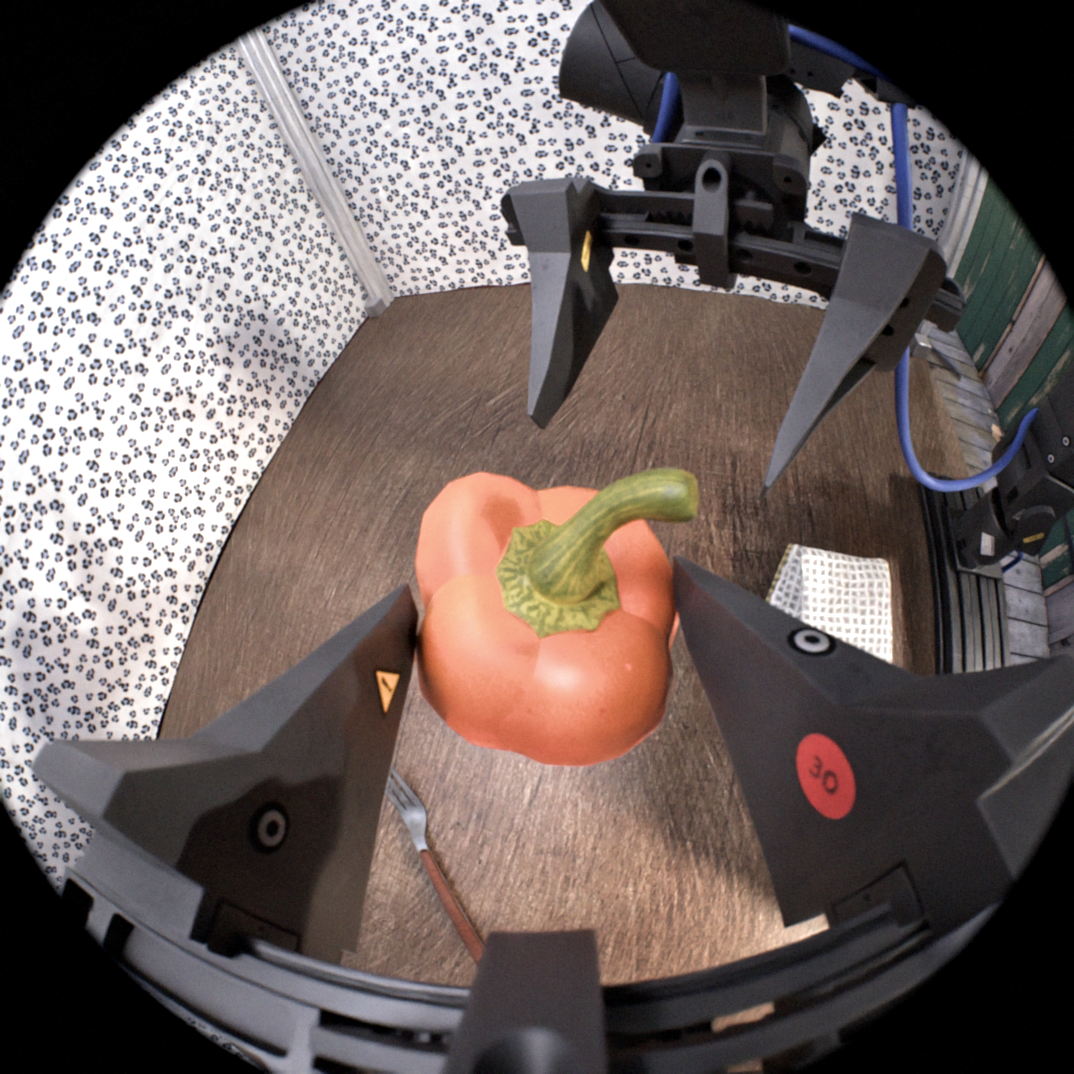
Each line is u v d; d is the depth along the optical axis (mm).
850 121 210
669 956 212
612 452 422
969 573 251
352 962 240
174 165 231
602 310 141
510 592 88
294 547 458
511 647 82
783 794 52
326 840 53
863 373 102
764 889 222
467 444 467
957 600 248
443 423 491
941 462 333
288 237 451
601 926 236
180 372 368
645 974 208
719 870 239
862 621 268
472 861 279
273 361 511
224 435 460
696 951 210
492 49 253
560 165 406
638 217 120
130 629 352
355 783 65
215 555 483
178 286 323
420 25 217
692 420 421
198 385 399
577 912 246
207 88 192
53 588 248
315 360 589
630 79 93
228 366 435
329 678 62
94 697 297
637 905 240
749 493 371
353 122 356
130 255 243
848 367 77
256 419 503
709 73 62
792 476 369
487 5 191
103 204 176
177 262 308
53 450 233
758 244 97
